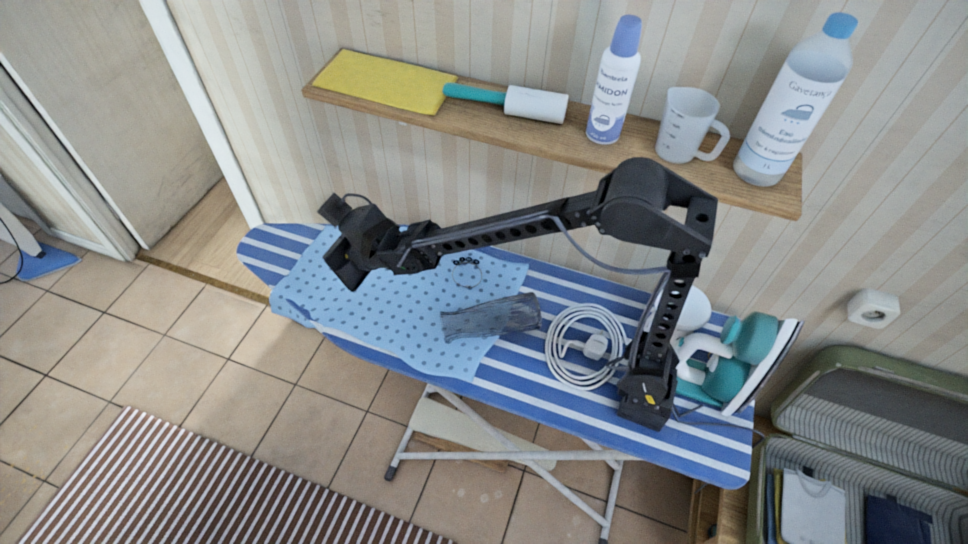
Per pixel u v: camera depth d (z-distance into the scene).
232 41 1.156
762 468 1.320
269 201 1.592
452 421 1.817
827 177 0.910
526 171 1.141
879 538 1.293
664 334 0.889
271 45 1.126
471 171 1.199
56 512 1.746
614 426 1.040
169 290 2.280
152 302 2.244
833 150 0.871
